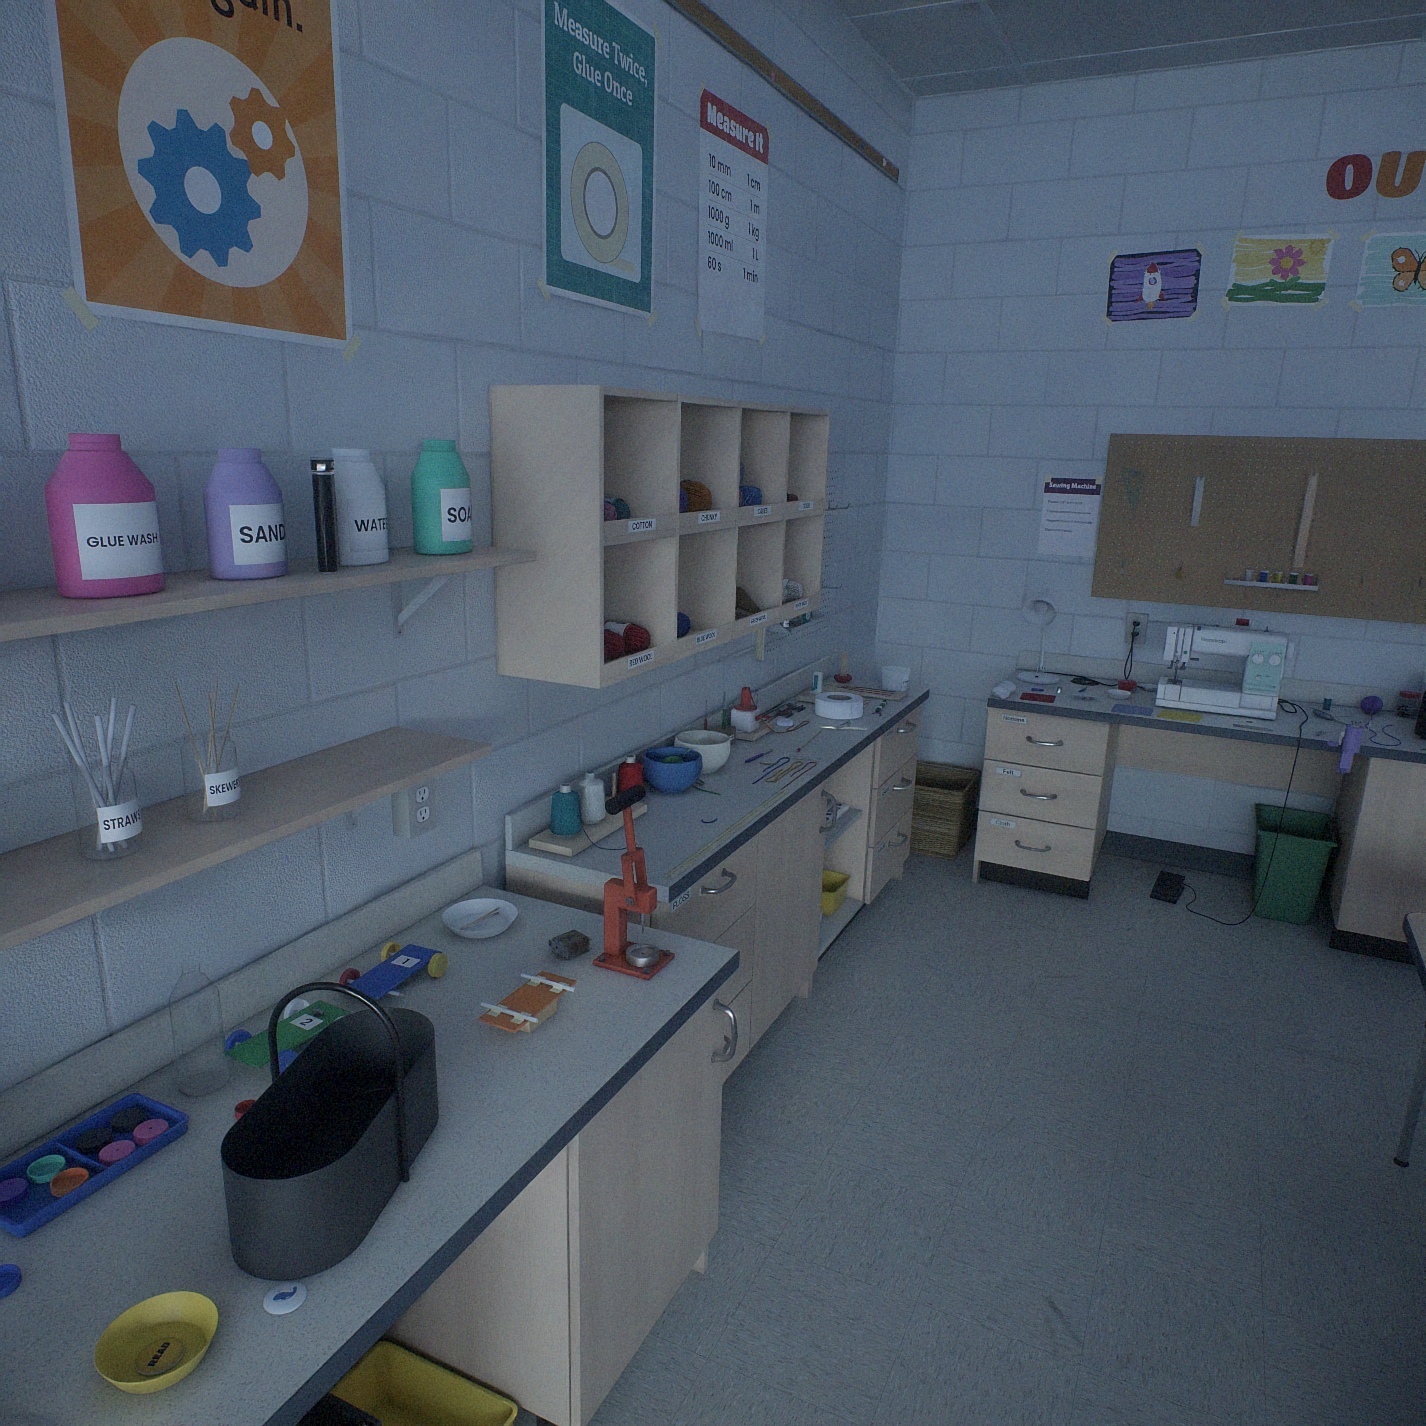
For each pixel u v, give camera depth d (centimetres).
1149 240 375.7
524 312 206.2
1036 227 390.9
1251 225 361.2
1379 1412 182.1
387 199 170.6
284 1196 110.4
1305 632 381.5
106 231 129.7
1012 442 411.8
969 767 449.2
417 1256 117.0
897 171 393.4
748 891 250.8
